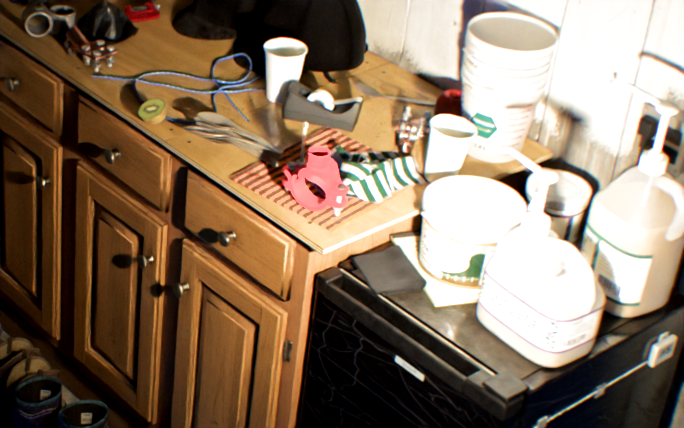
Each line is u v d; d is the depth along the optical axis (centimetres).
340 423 291.5
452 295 276.5
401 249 286.8
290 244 282.6
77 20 346.9
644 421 290.9
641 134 277.4
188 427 333.1
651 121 275.3
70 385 376.3
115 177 327.3
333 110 311.2
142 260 320.2
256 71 327.7
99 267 341.3
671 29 273.0
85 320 354.4
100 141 323.7
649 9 275.7
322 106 308.5
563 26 293.2
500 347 265.4
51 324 368.8
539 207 258.5
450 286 277.5
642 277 268.4
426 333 269.0
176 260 318.2
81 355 361.4
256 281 297.4
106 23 336.3
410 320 271.7
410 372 269.7
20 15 348.1
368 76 329.1
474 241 270.5
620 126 289.6
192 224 305.4
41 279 368.0
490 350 264.6
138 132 313.6
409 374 270.1
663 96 279.3
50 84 332.9
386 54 336.1
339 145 297.6
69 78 324.5
